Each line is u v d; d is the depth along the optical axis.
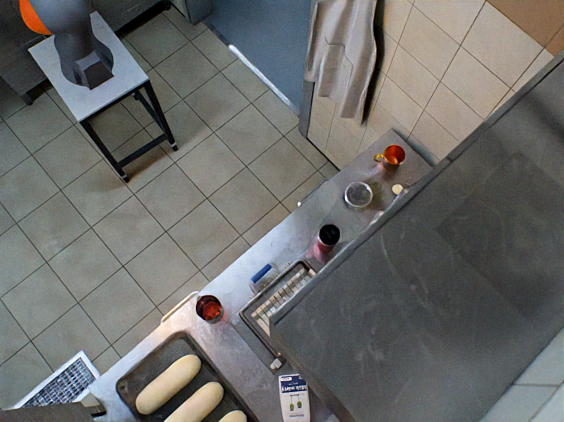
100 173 3.061
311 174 3.081
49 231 2.943
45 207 2.988
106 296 2.831
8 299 2.817
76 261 2.890
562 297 0.885
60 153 3.097
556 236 0.919
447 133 1.963
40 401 2.665
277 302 1.940
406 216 0.927
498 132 0.983
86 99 2.337
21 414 1.635
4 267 2.873
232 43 3.364
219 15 3.431
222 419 1.789
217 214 2.992
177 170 3.075
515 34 1.403
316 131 2.969
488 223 0.925
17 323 2.778
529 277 0.895
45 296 2.826
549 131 0.986
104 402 1.851
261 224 2.977
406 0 1.651
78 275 2.866
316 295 0.879
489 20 1.441
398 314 0.871
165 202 3.010
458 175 0.954
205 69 3.298
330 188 2.126
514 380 0.847
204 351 1.913
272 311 1.930
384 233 0.916
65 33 2.082
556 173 0.958
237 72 3.295
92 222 2.964
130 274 2.873
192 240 2.940
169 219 2.977
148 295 2.837
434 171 0.958
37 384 2.681
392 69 1.966
